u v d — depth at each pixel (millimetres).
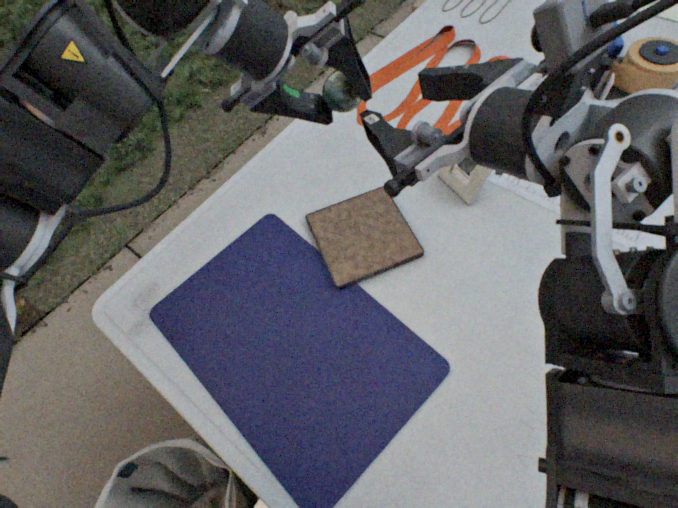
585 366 227
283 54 334
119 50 265
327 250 714
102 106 274
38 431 1372
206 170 1864
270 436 588
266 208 794
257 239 757
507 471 539
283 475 561
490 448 554
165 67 295
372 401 596
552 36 206
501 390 588
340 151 846
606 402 206
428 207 755
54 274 1674
